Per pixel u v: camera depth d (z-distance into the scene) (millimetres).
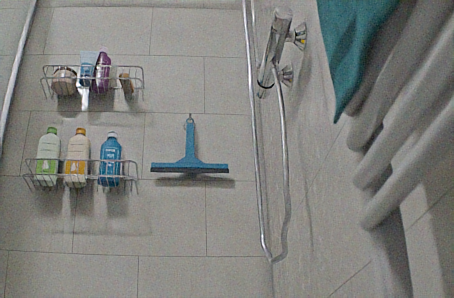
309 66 1096
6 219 1475
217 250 1498
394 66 389
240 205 1577
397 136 393
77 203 1528
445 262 501
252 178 1627
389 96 417
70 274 1416
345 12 480
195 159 1594
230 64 1846
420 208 569
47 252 1440
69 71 1653
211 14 1962
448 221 501
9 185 1532
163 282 1434
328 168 946
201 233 1520
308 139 1098
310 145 1080
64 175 1432
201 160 1642
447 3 318
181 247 1492
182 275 1450
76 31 1863
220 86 1793
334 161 910
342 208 858
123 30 1883
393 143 403
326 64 967
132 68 1798
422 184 566
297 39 1129
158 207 1548
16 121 1648
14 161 1575
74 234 1478
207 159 1645
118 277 1428
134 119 1694
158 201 1558
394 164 648
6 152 1587
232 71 1831
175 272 1453
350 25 470
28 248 1439
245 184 1614
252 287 1451
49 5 1921
